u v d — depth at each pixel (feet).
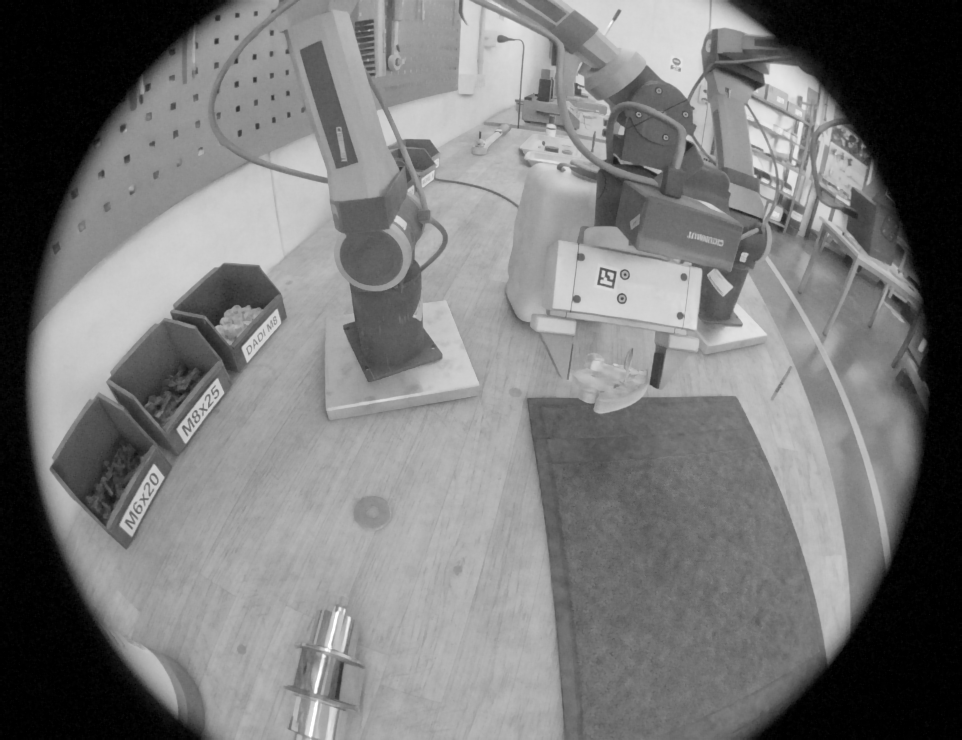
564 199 1.218
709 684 0.649
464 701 0.680
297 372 1.363
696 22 8.944
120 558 0.758
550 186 1.220
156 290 1.209
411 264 1.219
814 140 0.624
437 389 1.265
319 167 2.101
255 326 1.356
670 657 0.724
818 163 10.282
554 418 1.258
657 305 0.965
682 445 1.194
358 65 0.775
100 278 0.896
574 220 1.260
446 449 1.175
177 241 1.253
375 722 0.621
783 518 0.978
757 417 1.305
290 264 1.909
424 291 1.742
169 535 0.864
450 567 0.924
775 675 0.613
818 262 11.149
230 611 0.756
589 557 0.937
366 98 0.835
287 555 0.899
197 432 1.139
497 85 5.577
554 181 1.217
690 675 0.679
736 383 1.434
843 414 5.421
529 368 1.430
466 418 1.260
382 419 1.240
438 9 2.583
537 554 0.956
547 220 1.281
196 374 1.250
